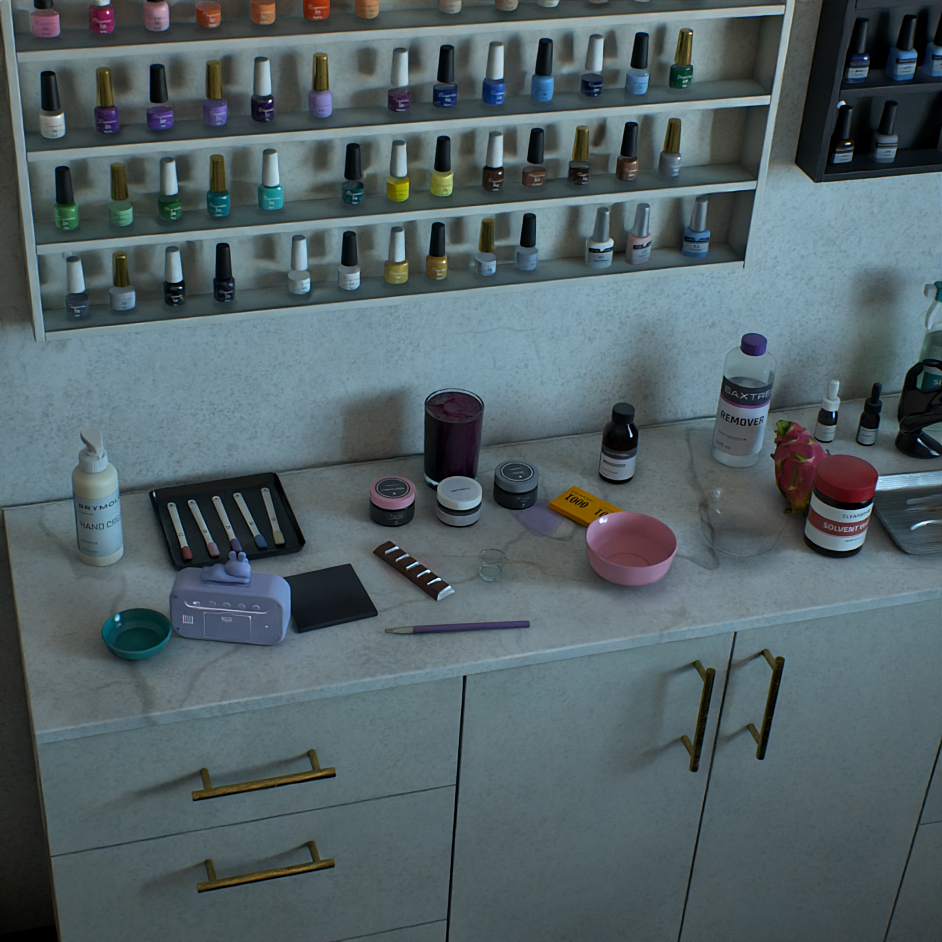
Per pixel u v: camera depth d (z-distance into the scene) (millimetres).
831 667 2252
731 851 2413
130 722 1939
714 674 2131
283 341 2223
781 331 2446
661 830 2343
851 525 2201
